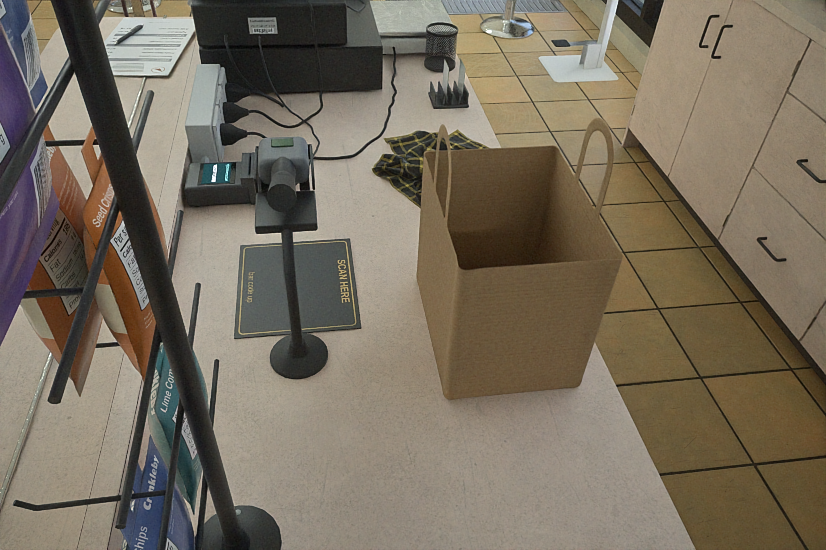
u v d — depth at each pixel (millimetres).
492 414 884
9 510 760
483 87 3537
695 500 1751
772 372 2098
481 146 1402
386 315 1016
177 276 1065
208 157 1289
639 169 2979
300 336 912
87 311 347
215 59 1466
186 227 1161
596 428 874
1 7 396
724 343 2184
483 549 745
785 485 1797
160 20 1833
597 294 800
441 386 917
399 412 881
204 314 1003
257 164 905
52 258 479
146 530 513
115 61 1635
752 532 1691
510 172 973
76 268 508
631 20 3949
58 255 485
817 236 1950
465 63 3757
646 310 2290
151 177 1272
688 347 2164
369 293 1052
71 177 532
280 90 1536
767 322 2266
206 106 1295
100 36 348
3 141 286
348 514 770
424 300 1018
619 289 2364
